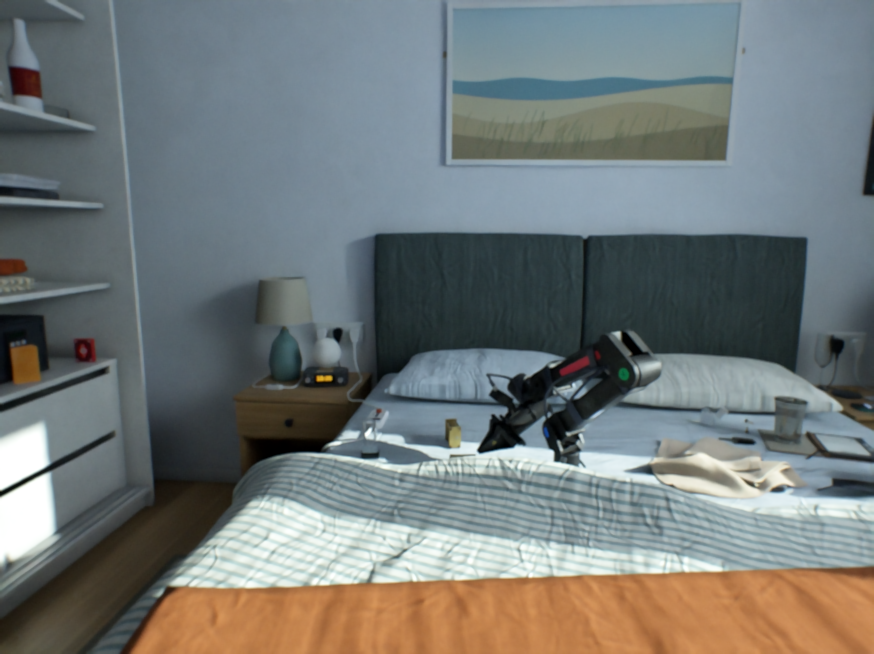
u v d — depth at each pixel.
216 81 2.268
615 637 0.700
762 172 2.158
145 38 2.265
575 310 2.222
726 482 1.272
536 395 1.308
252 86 2.260
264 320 2.155
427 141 2.239
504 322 2.246
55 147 2.108
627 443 1.528
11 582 1.678
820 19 2.063
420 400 1.901
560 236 2.183
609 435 1.587
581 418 1.214
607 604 0.761
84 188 2.124
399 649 0.677
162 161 2.336
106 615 1.669
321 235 2.331
